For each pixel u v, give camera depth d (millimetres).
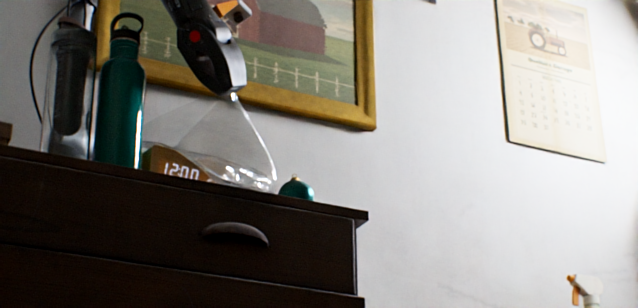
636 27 2964
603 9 2932
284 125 2340
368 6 2536
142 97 1751
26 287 1477
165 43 2269
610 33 2908
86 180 1607
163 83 2234
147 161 1740
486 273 2430
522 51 2729
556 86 2735
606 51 2875
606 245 2619
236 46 1883
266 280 1676
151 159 1731
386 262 2324
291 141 2333
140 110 1737
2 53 2115
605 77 2836
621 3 2974
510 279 2453
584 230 2606
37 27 2169
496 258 2458
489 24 2723
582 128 2719
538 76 2721
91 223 1585
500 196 2531
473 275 2412
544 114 2680
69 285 1505
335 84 2424
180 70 2255
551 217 2575
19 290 1472
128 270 1551
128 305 1531
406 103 2511
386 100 2489
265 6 2417
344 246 1760
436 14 2657
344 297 1689
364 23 2517
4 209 1536
